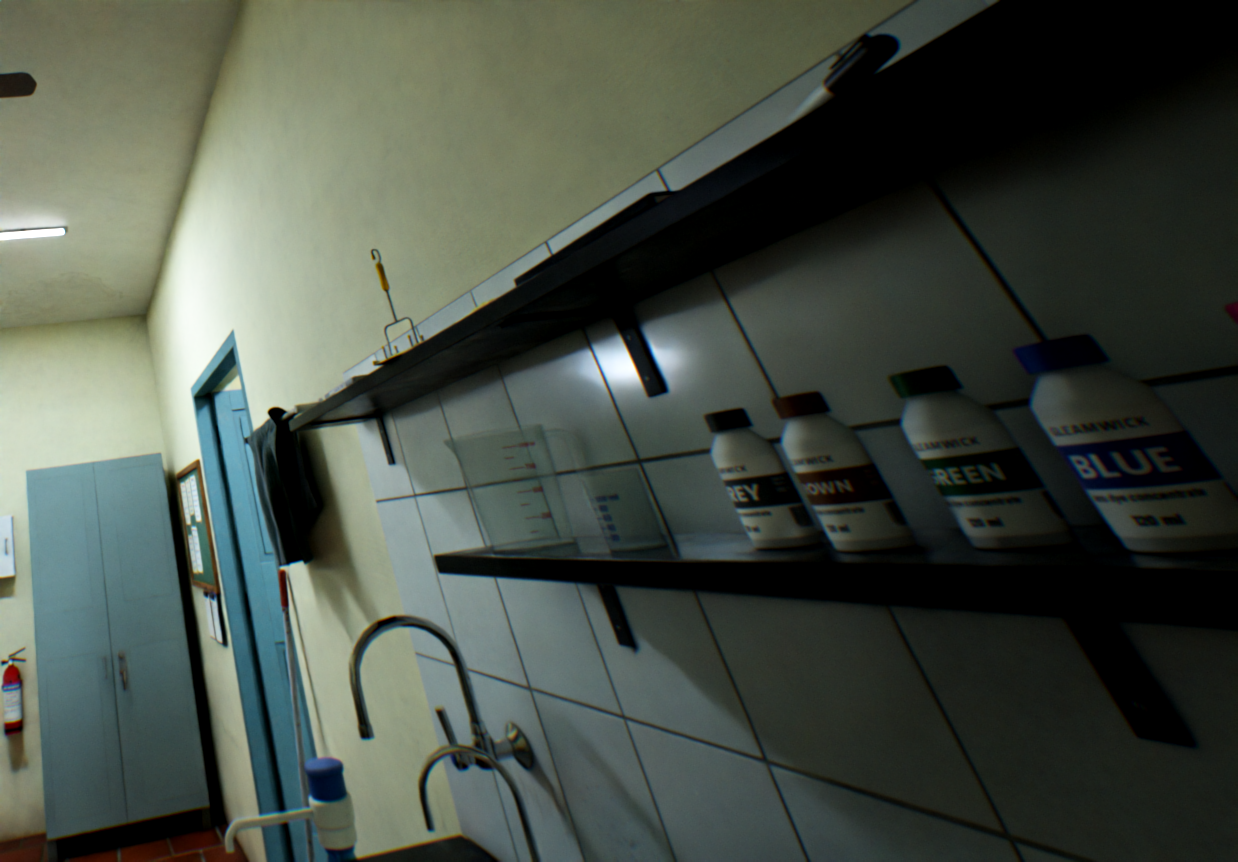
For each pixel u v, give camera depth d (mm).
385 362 1060
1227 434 402
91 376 4995
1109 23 349
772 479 564
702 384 729
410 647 1441
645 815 851
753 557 530
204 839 3461
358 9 1442
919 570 413
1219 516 337
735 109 678
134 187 3332
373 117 1415
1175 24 359
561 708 986
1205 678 417
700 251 636
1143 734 440
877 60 404
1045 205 468
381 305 1447
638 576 619
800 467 517
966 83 390
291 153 1898
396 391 1190
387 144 1367
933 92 394
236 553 3301
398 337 1375
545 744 1027
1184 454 349
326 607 1912
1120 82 417
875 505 482
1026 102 426
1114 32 358
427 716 1393
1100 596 340
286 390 2103
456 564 914
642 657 836
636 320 805
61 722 3678
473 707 1097
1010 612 374
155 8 2221
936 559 419
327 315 1739
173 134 2938
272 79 2003
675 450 767
